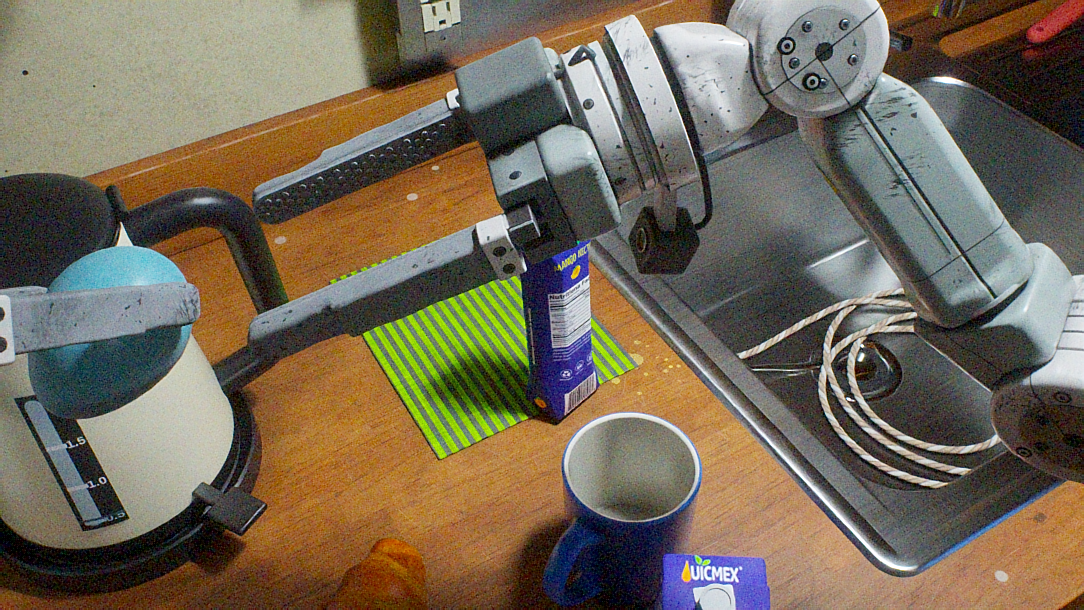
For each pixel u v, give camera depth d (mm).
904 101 370
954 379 968
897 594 601
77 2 699
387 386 731
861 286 1066
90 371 389
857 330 1019
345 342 764
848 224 1089
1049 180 952
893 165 380
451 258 356
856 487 654
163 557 613
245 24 772
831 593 602
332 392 728
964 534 625
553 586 538
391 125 427
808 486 654
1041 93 991
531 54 365
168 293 383
